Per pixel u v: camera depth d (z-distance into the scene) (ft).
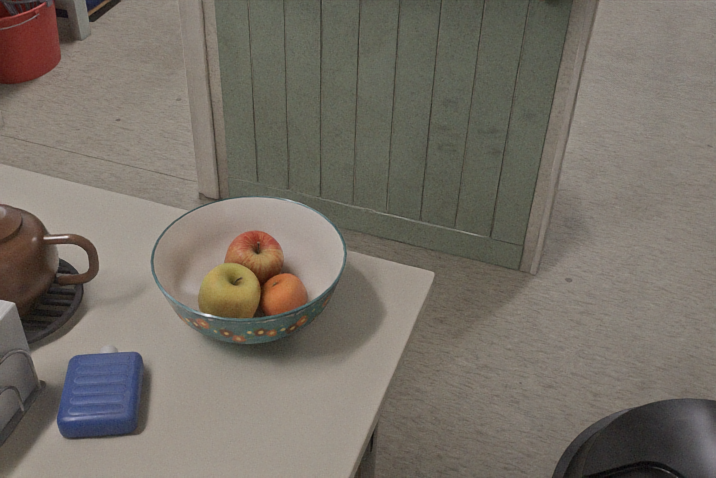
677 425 3.629
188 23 7.120
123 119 9.422
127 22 11.472
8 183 4.192
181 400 3.115
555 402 6.305
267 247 3.449
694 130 9.559
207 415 3.063
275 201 3.619
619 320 7.033
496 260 7.513
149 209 4.050
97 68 10.380
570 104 6.376
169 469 2.873
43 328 3.393
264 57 7.103
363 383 3.205
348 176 7.546
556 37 6.114
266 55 7.084
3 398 2.936
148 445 2.950
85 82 10.086
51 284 3.352
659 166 8.939
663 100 10.106
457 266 7.537
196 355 3.298
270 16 6.845
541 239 7.207
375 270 3.734
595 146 9.228
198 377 3.207
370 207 7.670
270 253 3.426
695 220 8.185
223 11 6.974
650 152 9.158
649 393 6.400
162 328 3.411
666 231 8.032
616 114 9.805
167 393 3.140
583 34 6.021
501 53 6.336
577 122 9.634
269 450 2.947
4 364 2.904
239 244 3.404
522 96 6.486
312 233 3.580
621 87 10.343
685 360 6.686
